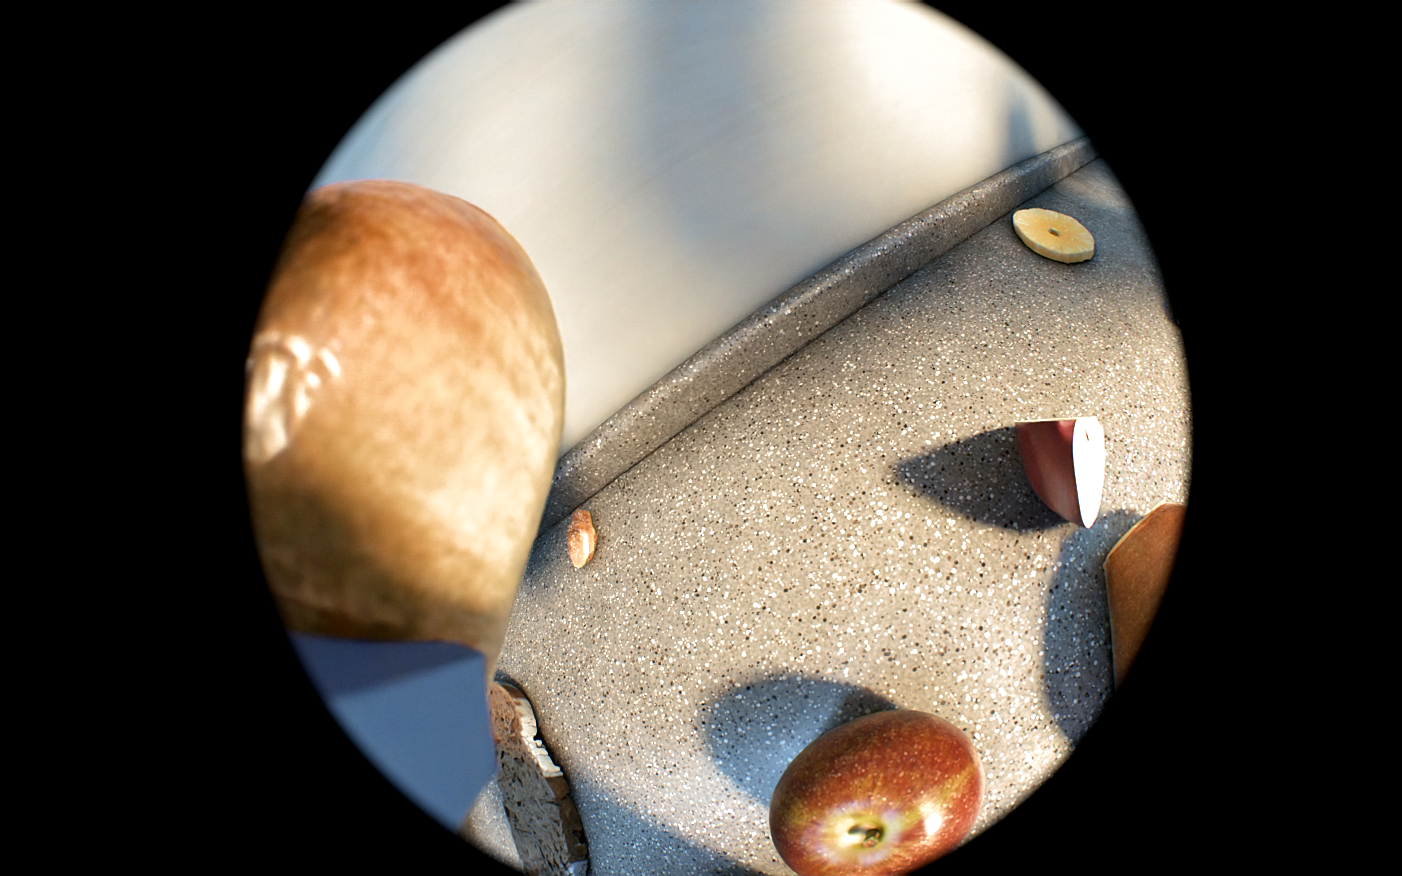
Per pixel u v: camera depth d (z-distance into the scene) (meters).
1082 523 0.070
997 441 0.124
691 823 0.089
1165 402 0.068
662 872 0.071
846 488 0.153
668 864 0.075
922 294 0.187
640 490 0.213
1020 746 0.055
